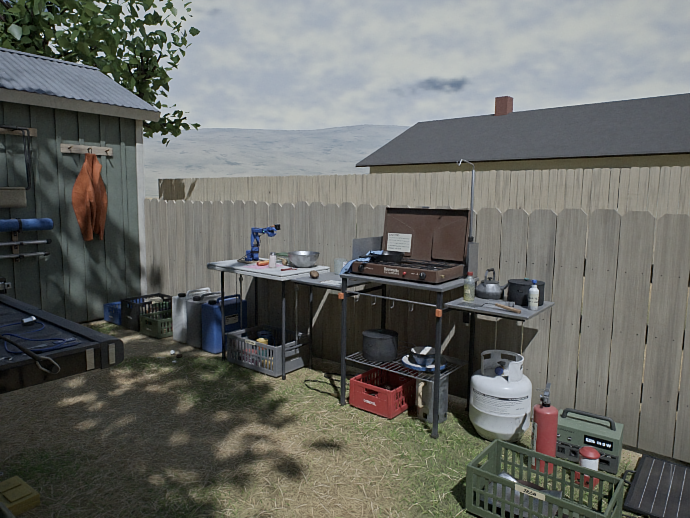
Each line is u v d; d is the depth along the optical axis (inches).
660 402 92.63
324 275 130.18
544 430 87.01
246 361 140.72
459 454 94.91
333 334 142.89
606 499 80.96
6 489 77.95
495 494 73.76
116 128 191.52
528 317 87.39
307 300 148.32
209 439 99.40
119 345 53.86
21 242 163.13
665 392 91.99
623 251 94.39
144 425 104.59
